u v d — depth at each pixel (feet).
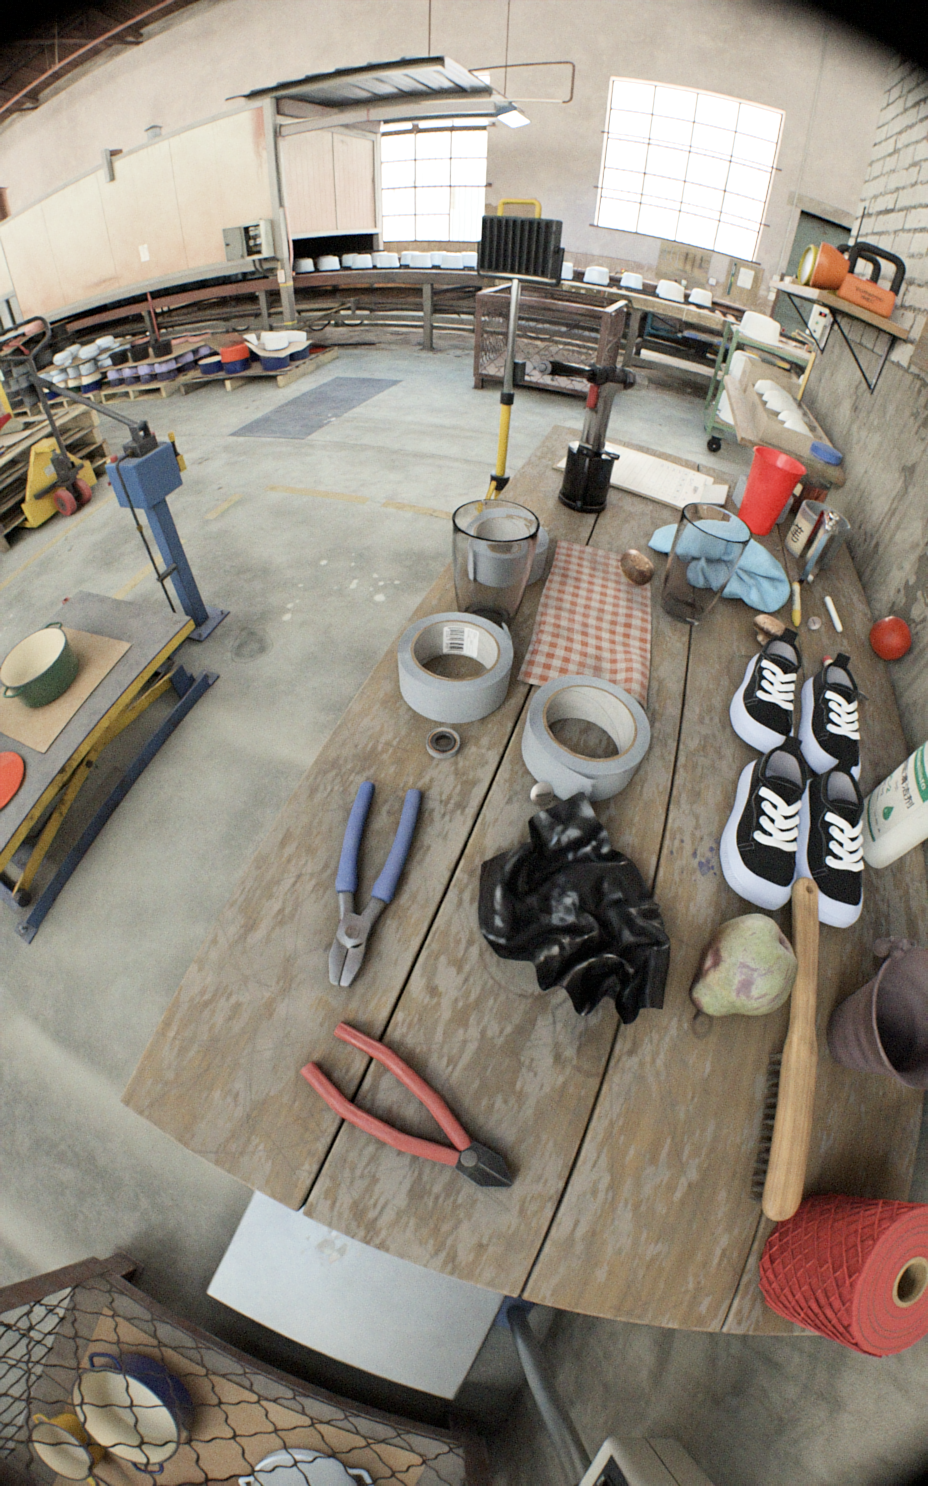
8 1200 2.464
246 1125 0.979
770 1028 1.096
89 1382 1.407
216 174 9.059
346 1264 2.348
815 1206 0.773
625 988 1.110
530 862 1.299
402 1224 0.873
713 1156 0.932
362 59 9.537
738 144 9.479
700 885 1.324
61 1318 1.735
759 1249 0.782
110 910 3.991
